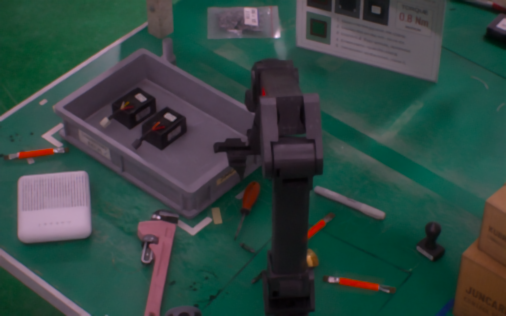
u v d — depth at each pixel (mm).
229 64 2679
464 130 2530
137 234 2323
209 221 2346
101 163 2460
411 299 2209
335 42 2674
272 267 2264
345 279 2228
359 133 2522
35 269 2259
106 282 2238
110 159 2433
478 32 2762
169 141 2480
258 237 2318
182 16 2803
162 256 2259
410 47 2604
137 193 2400
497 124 2543
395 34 2598
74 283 2236
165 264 2243
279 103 1895
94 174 2437
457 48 2720
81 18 4143
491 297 2090
